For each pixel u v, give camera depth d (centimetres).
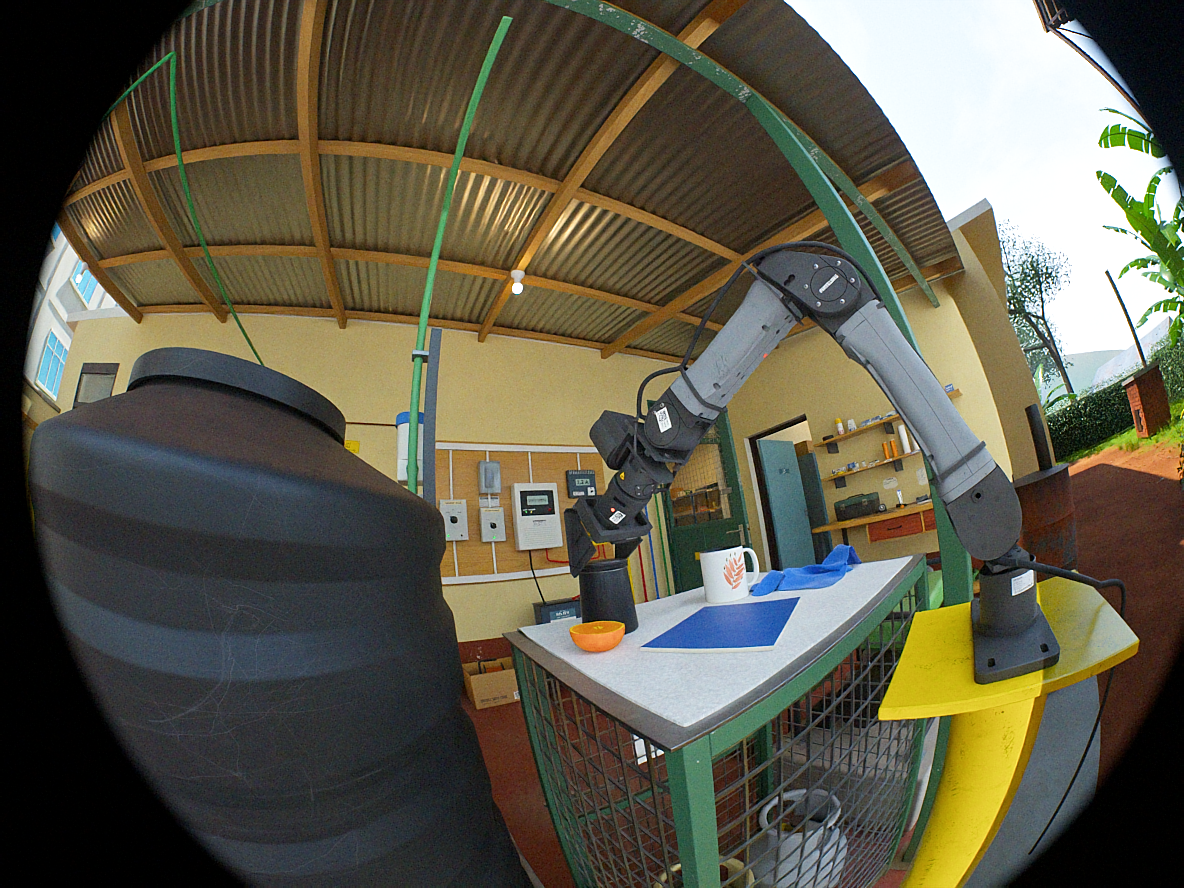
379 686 21.0
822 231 199.6
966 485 21.2
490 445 285.4
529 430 314.2
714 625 44.2
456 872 13.9
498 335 326.7
